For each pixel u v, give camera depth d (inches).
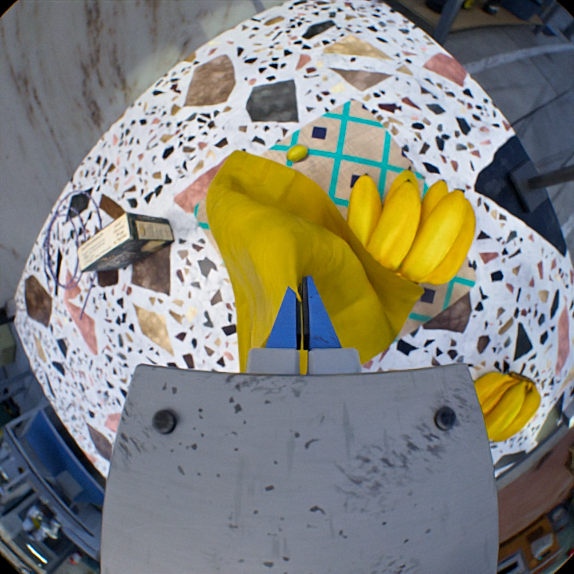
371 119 10.51
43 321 16.84
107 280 14.37
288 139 11.34
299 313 4.09
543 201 9.17
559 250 9.28
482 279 10.68
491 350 10.97
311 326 3.78
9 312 16.86
